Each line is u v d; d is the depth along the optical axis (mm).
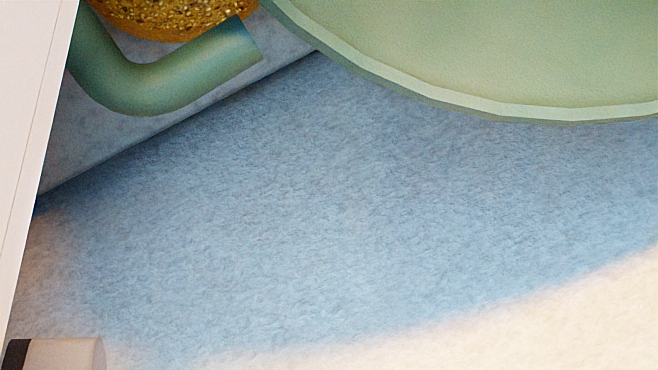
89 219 615
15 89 174
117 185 624
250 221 585
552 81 426
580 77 430
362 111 608
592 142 557
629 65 437
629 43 442
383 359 518
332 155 596
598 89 428
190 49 384
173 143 631
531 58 429
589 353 493
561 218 536
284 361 531
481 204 553
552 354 497
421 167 576
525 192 550
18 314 590
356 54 388
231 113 632
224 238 583
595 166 548
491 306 519
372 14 406
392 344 521
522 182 554
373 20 404
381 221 563
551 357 497
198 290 568
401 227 557
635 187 535
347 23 393
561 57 433
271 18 604
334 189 582
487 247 538
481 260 535
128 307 573
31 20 185
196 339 551
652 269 508
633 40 443
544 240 532
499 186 556
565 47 436
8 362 128
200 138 628
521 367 498
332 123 608
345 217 570
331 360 525
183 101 386
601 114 424
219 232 586
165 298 570
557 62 432
